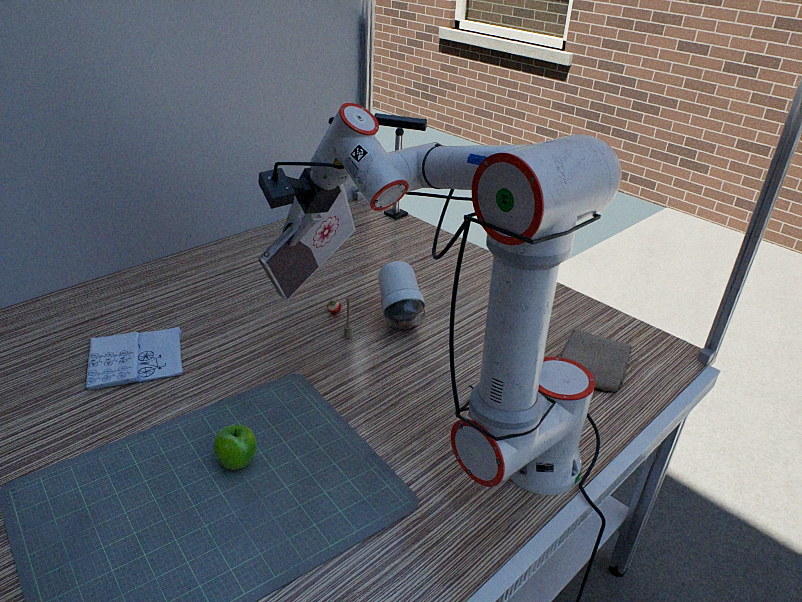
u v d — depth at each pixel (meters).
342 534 1.030
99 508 1.047
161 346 1.426
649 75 4.367
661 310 3.345
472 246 1.964
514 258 0.807
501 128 5.447
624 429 1.283
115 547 0.985
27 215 1.498
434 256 0.998
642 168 4.642
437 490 1.123
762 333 3.200
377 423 1.263
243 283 1.704
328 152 1.152
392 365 1.428
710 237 4.183
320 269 1.791
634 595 1.901
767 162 4.009
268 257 1.324
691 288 3.568
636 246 4.003
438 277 1.785
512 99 5.262
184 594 0.924
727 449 2.463
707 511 2.192
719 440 2.505
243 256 1.835
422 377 1.396
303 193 1.220
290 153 1.976
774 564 2.014
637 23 4.302
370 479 1.134
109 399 1.283
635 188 4.737
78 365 1.371
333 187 1.228
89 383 1.296
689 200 4.467
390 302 1.492
